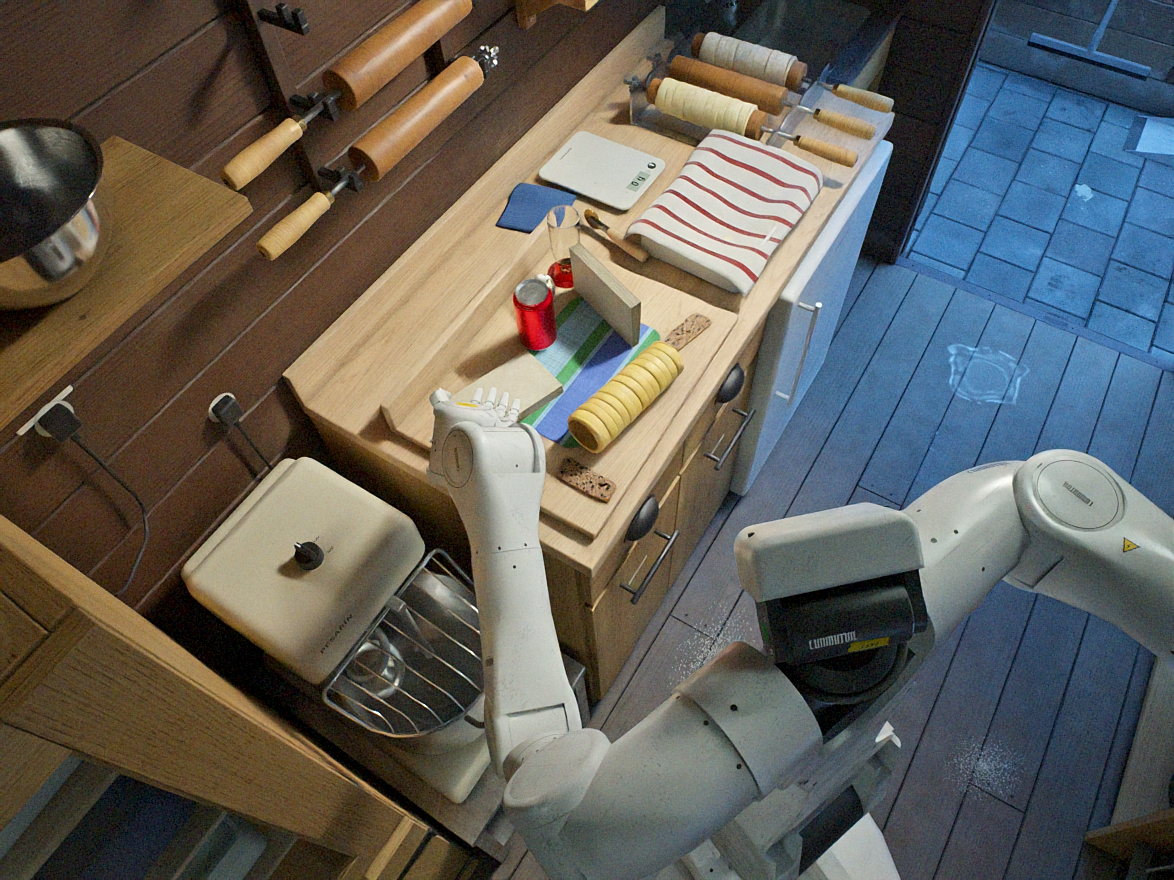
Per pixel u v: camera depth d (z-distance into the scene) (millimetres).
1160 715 1805
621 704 1968
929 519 659
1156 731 1786
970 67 2140
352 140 1247
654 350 1320
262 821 782
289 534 1240
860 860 1431
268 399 1335
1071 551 641
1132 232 2761
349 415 1380
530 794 589
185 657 923
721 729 574
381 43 1075
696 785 559
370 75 1062
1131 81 3053
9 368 725
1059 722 1903
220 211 827
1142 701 1919
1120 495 657
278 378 1334
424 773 1435
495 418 976
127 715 536
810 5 2111
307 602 1179
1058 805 1805
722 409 1625
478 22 1370
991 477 683
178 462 1221
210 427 1247
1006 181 2918
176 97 956
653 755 571
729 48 1767
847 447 2335
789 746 579
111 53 865
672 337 1414
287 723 1399
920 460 2303
